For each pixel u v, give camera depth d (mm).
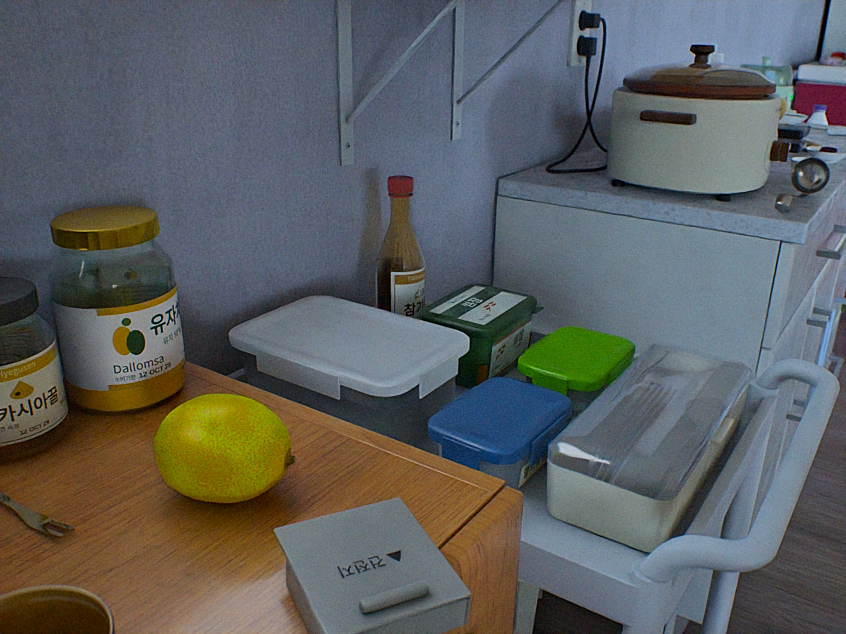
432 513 516
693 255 1152
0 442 554
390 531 460
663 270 1186
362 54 959
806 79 2922
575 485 631
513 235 1319
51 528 494
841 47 3634
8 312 536
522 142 1366
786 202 1084
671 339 1213
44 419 571
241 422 496
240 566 464
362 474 559
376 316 856
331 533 454
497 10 1199
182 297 808
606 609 571
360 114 982
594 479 618
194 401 513
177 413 506
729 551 518
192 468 487
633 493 601
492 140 1276
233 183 832
